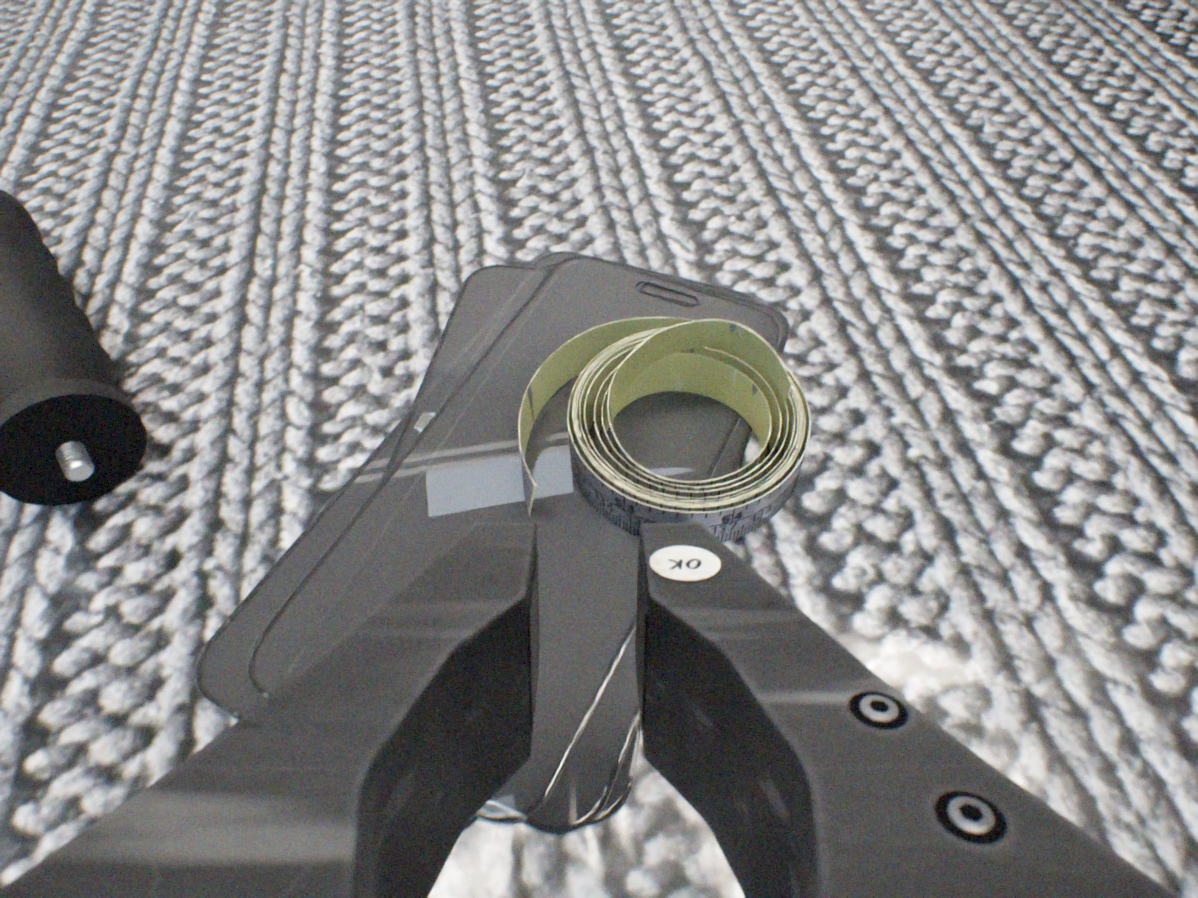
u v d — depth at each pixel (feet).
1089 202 0.870
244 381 0.730
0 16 1.210
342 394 0.718
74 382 0.593
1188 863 0.475
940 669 0.553
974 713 0.534
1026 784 0.505
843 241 0.835
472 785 0.311
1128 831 0.487
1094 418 0.686
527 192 0.897
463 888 0.476
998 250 0.823
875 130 0.962
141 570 0.612
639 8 1.169
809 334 0.753
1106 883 0.191
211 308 0.791
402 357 0.745
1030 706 0.536
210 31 1.156
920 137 0.951
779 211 0.868
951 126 0.965
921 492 0.643
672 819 0.498
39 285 0.676
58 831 0.498
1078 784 0.504
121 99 1.044
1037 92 1.011
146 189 0.918
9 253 0.685
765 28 1.124
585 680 0.549
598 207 0.878
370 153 0.951
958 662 0.556
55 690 0.555
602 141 0.956
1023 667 0.552
